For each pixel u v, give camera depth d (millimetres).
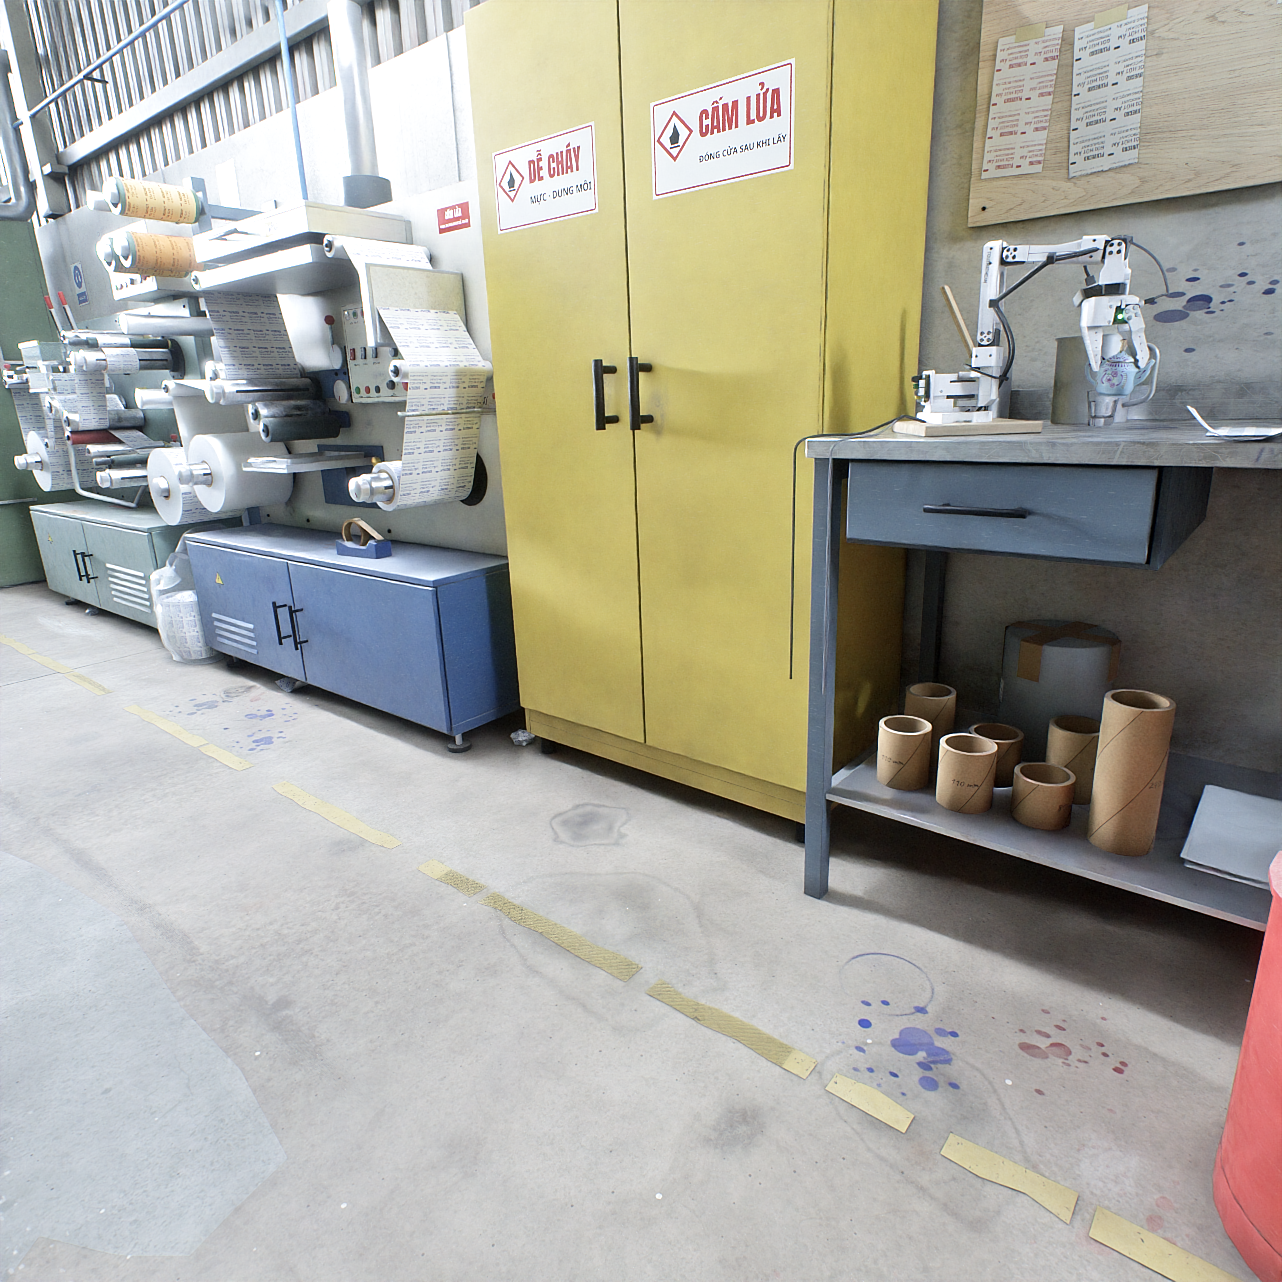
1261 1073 865
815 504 1355
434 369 2005
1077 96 1460
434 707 2176
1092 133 1459
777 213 1405
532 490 1953
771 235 1421
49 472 3798
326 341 2613
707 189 1477
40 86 4247
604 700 1970
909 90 1518
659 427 1672
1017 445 1119
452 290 2130
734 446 1570
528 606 2063
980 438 1177
